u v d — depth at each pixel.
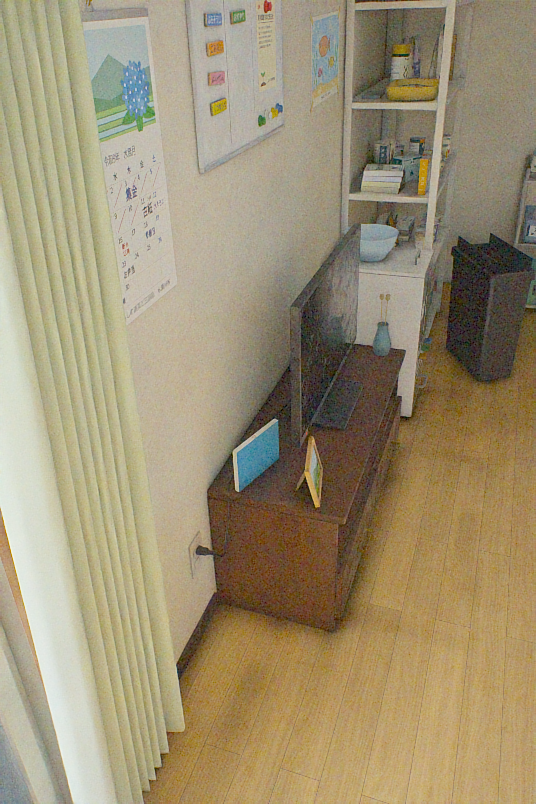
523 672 1.960
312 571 1.998
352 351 2.704
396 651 2.038
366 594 2.235
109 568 1.252
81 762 1.331
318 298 1.958
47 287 0.922
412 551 2.398
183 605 1.943
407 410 3.097
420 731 1.816
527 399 3.247
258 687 1.949
